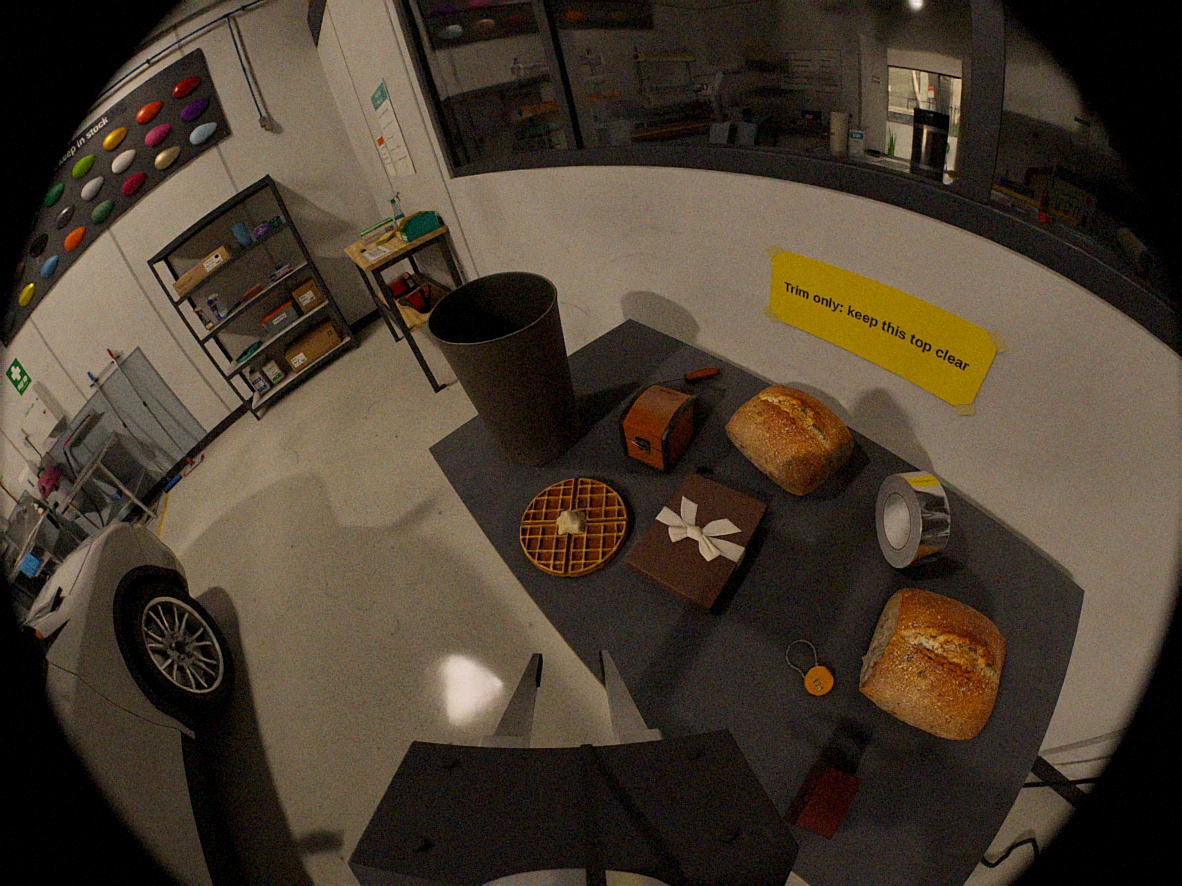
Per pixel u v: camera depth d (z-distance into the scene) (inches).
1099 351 9.03
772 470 22.78
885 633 14.46
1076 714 13.36
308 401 108.70
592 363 36.40
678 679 17.55
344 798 34.75
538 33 108.85
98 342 64.25
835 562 19.60
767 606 19.03
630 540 23.56
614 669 8.64
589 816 3.43
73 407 62.23
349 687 46.75
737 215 25.04
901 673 12.43
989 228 12.23
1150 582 7.51
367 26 42.04
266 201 89.90
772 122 146.60
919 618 13.46
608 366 35.62
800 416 22.21
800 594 18.97
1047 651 11.25
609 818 3.72
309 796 34.40
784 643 17.47
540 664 9.06
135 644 29.08
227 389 110.00
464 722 42.31
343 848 29.36
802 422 21.98
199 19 34.48
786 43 120.45
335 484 78.25
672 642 18.93
